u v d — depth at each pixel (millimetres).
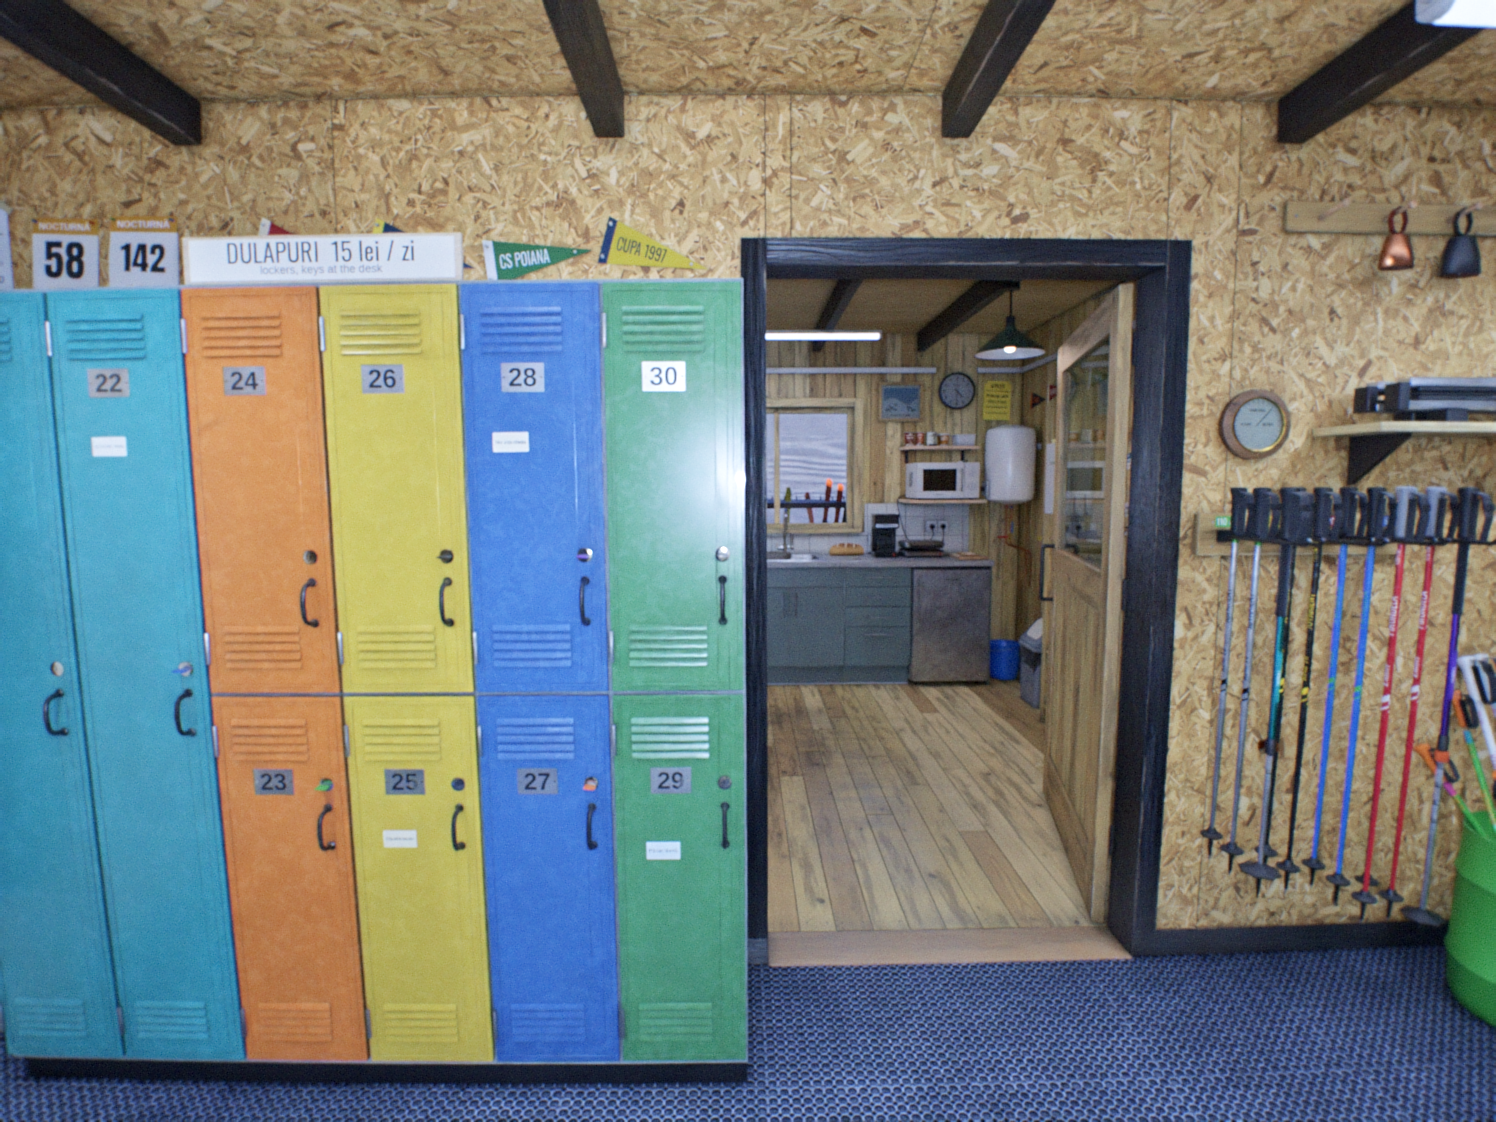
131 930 1705
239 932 1706
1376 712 2218
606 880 1701
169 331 1568
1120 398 2275
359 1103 1747
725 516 1621
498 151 2027
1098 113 2033
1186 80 1946
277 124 2013
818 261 2060
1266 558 2166
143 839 1683
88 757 1670
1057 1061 1864
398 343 1571
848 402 5793
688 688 1659
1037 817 3264
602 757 1671
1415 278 2087
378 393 1586
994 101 2027
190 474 1602
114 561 1617
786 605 5369
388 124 2017
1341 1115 1672
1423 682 2210
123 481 1599
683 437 1602
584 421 1597
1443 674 2208
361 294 1565
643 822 1690
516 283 1566
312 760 1667
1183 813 2242
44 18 1524
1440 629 2193
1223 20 1693
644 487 1613
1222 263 2077
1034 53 1835
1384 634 2193
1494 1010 1921
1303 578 2173
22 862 1686
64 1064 1789
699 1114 1716
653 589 1635
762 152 2035
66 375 1575
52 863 1687
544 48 1807
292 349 1575
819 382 5783
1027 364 5700
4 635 1631
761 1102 1757
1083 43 1791
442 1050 1743
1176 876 2263
